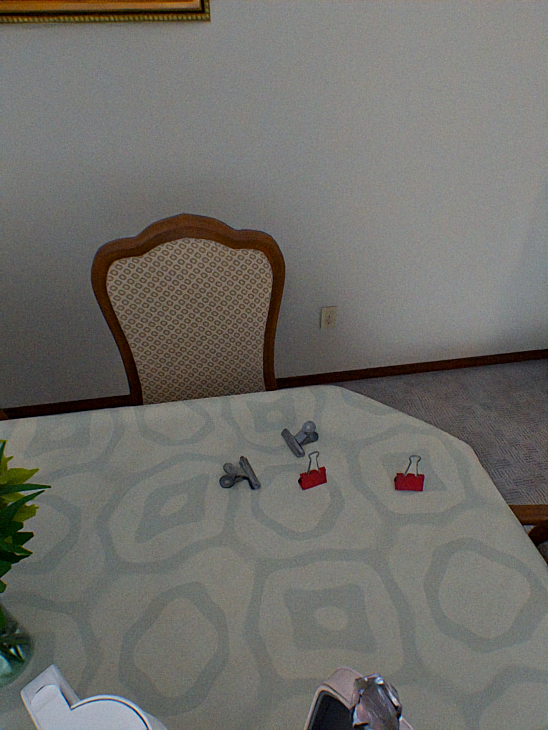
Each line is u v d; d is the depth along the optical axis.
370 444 1.009
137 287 1.193
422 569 0.794
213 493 0.915
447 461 0.962
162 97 1.509
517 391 2.307
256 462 0.975
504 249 2.064
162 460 0.980
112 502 0.900
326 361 2.287
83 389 2.153
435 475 0.944
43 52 1.391
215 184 1.699
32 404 2.158
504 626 0.722
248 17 1.420
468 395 2.286
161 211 1.726
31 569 0.797
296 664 0.684
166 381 1.312
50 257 1.762
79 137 1.539
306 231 1.864
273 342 1.330
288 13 1.430
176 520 0.869
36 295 1.844
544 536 1.045
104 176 1.623
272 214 1.800
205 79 1.498
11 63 1.395
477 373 2.416
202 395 1.354
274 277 1.253
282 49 1.483
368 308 2.137
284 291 2.013
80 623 0.729
